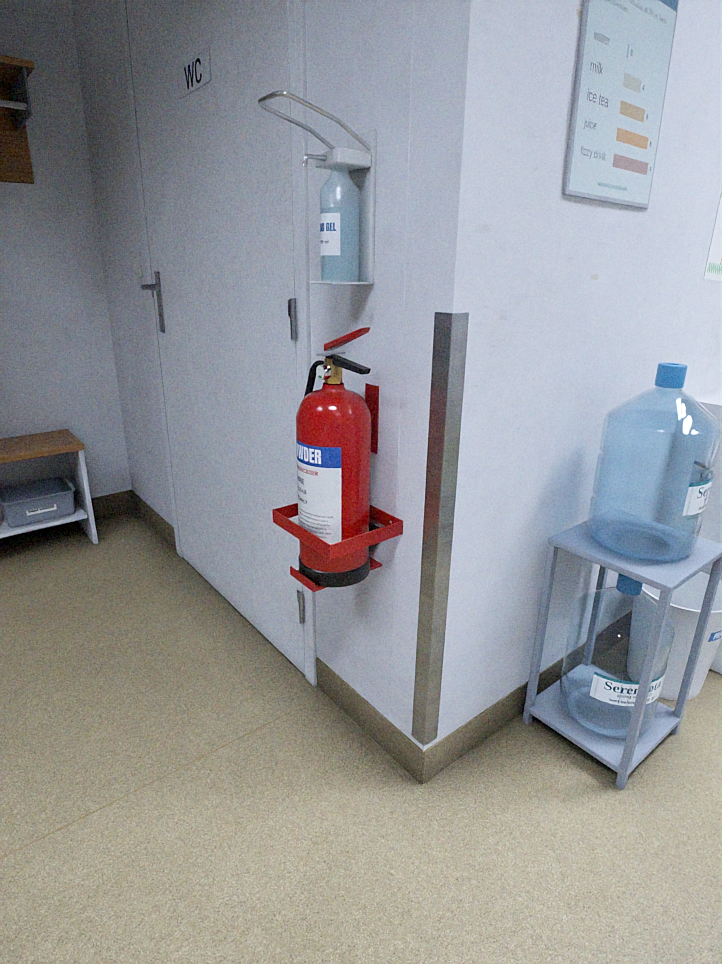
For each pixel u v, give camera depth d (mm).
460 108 840
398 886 1072
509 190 939
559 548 1387
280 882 1077
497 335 1022
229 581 1943
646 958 953
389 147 969
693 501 1126
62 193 2229
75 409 2485
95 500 2646
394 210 991
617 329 1274
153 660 1696
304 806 1235
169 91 1553
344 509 1086
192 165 1533
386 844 1153
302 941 978
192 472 2008
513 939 984
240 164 1338
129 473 2715
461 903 1043
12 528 2231
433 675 1195
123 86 1829
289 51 1107
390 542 1198
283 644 1702
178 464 2107
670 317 1418
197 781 1292
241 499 1724
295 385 1347
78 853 1122
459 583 1163
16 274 2210
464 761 1356
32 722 1451
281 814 1216
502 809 1232
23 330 2278
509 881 1082
